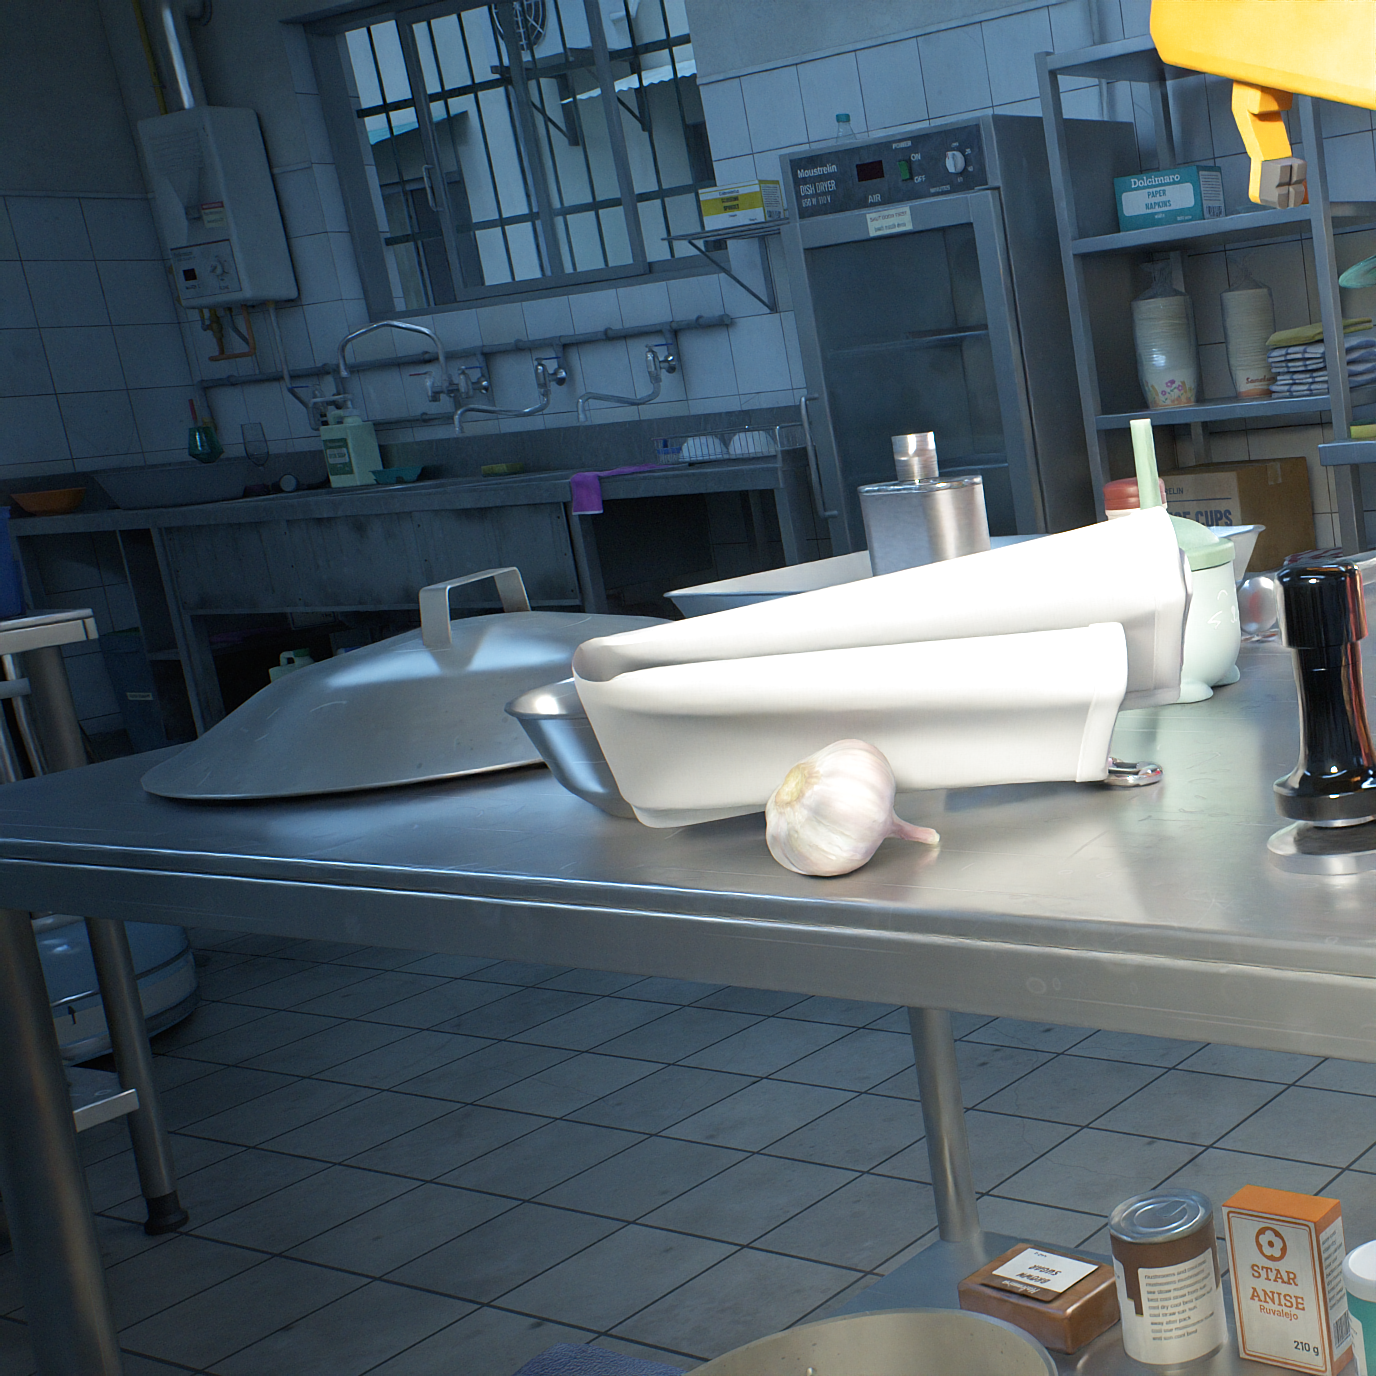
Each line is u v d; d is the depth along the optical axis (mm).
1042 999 662
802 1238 2308
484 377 5623
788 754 768
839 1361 1275
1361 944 589
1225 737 914
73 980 3262
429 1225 2490
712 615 722
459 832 901
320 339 6044
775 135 4888
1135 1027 642
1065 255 3918
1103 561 752
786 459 4237
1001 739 782
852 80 4718
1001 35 4455
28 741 3275
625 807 872
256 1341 2244
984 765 791
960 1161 1793
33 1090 1147
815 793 719
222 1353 2227
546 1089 2923
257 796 1018
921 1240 2262
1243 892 656
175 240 6023
